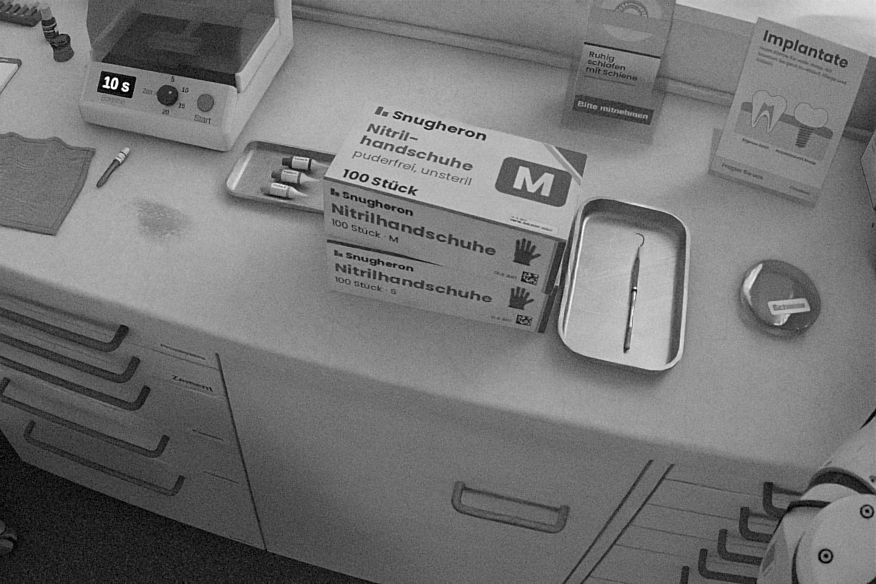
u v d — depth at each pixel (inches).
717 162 38.27
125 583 57.39
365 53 45.21
